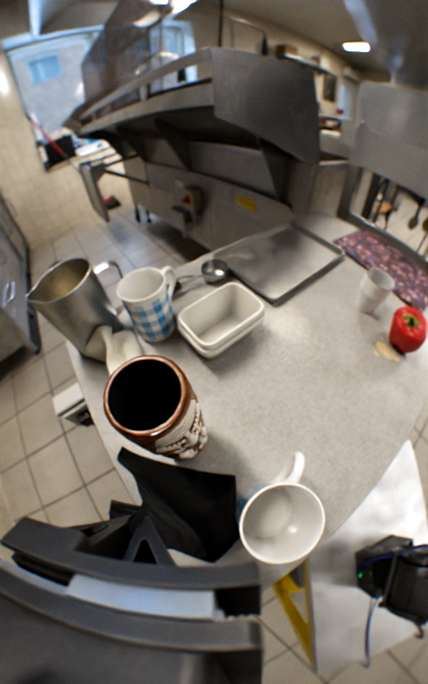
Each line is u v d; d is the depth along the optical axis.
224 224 1.103
